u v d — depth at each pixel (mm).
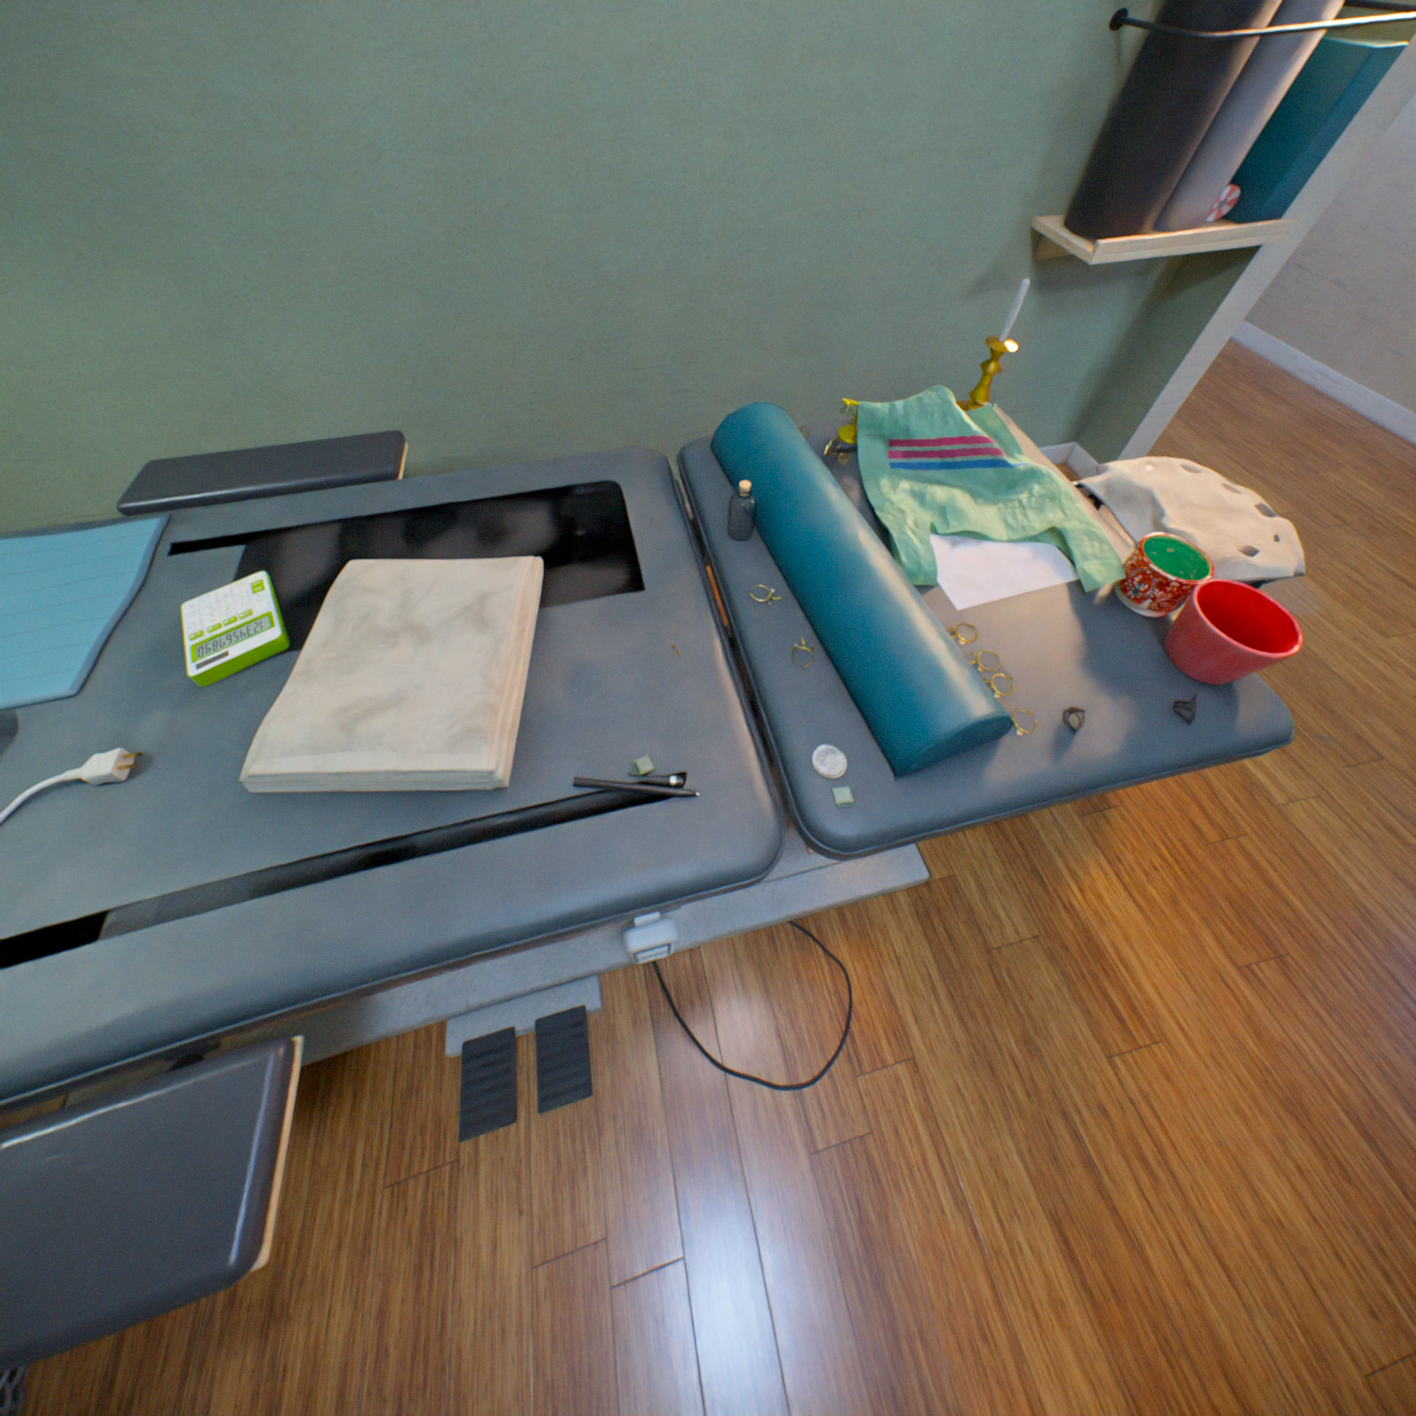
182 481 1040
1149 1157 955
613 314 1337
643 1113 966
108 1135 518
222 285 1124
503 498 1012
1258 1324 863
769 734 765
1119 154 1218
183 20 889
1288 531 998
